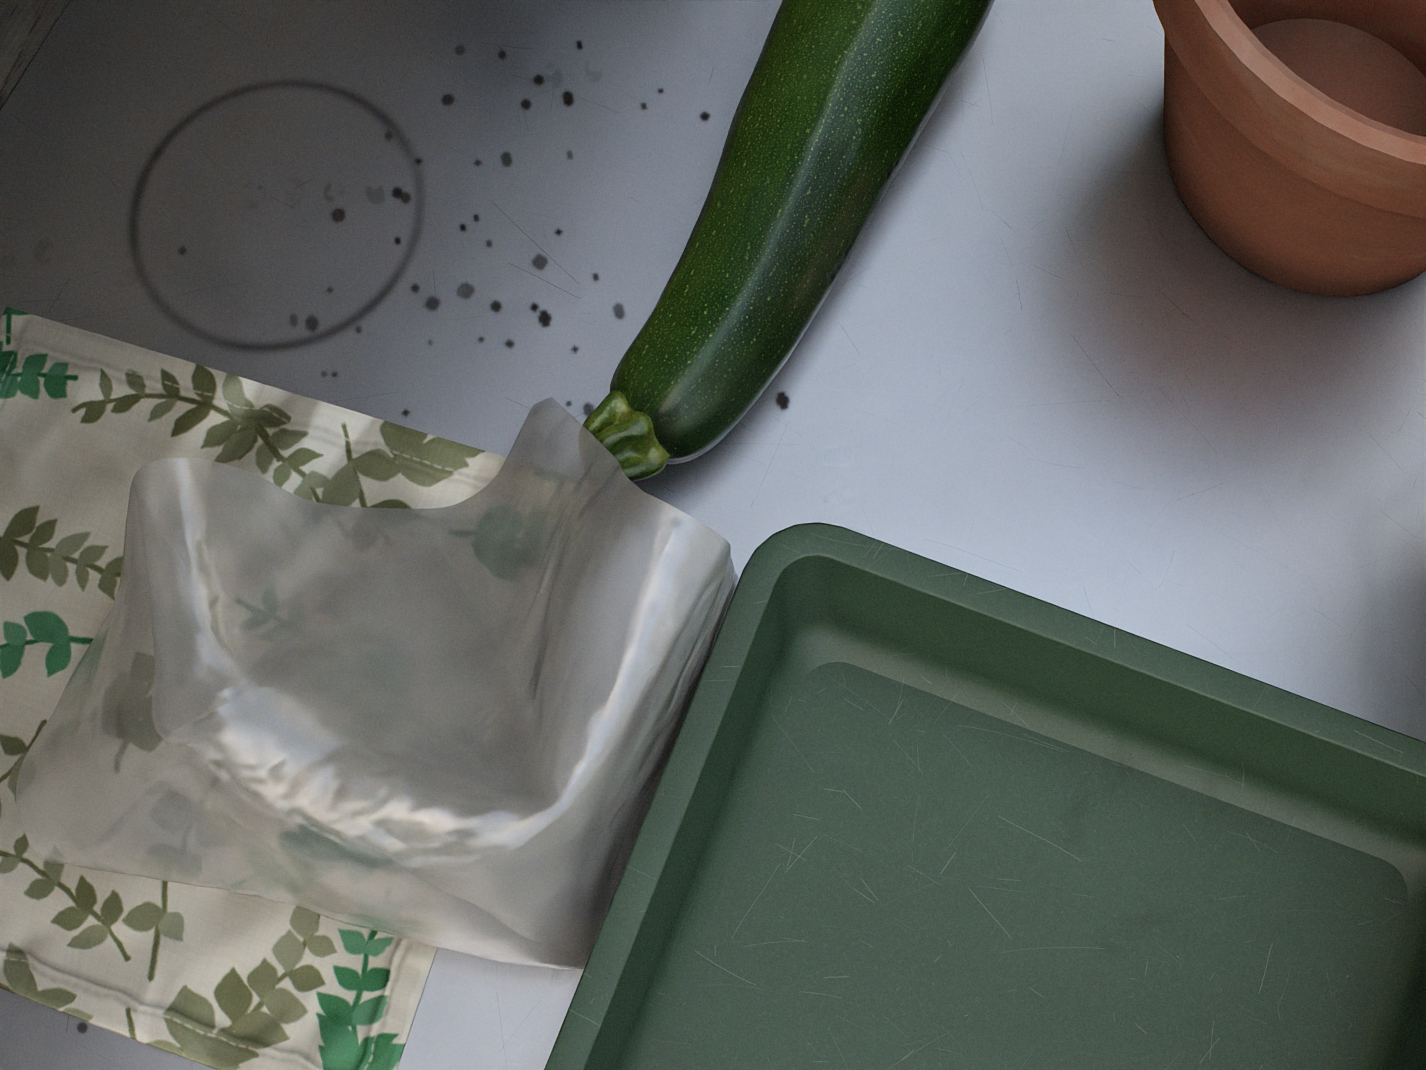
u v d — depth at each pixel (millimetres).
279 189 615
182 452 591
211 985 550
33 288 606
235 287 606
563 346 602
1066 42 630
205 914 555
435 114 622
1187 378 600
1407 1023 539
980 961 550
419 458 591
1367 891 555
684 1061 543
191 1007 548
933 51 584
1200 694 532
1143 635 579
